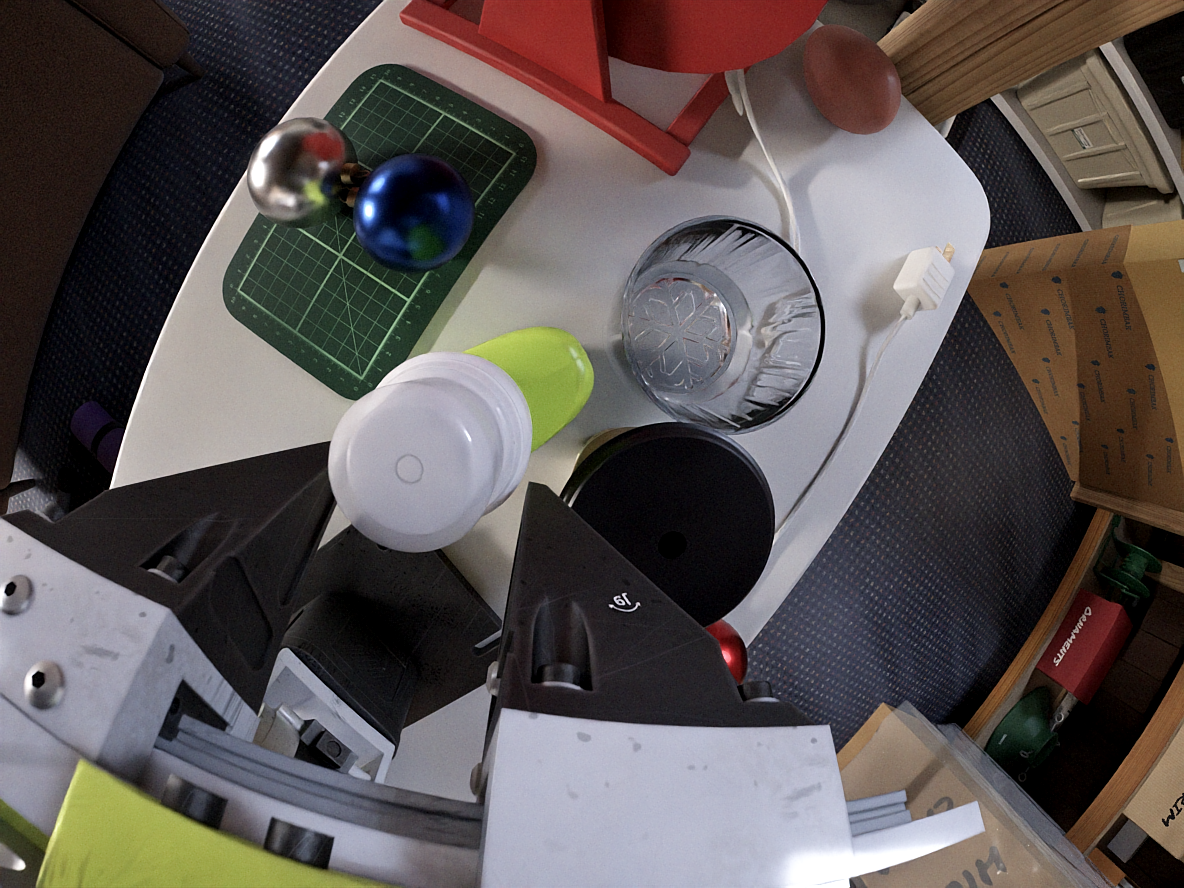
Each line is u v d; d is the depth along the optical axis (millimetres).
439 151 234
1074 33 137
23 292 572
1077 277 701
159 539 51
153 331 863
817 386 280
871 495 1120
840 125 235
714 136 250
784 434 282
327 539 261
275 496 73
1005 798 1483
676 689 57
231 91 793
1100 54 557
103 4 361
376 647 248
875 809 56
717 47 166
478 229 243
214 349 236
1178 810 365
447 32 213
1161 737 538
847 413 285
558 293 256
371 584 258
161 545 50
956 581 1212
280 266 233
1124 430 847
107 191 777
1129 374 723
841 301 274
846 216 266
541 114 239
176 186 814
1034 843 611
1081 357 849
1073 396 971
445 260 215
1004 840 628
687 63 188
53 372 824
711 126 249
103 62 458
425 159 188
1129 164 730
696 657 64
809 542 295
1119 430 867
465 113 231
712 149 251
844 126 233
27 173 439
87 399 855
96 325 832
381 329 245
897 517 1142
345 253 236
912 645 1227
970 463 1151
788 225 263
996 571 1235
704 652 65
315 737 153
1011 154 1028
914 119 260
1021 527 1224
